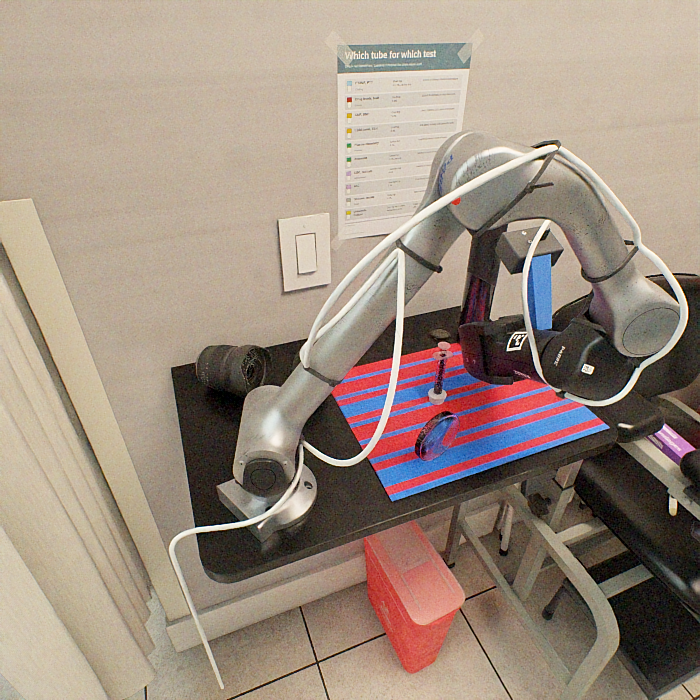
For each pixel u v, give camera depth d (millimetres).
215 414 735
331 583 1399
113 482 919
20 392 614
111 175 641
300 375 493
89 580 755
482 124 799
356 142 737
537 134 848
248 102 654
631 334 459
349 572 1402
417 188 817
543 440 688
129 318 757
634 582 910
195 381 799
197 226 719
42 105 574
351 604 1406
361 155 751
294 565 1303
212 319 812
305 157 722
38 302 692
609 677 1251
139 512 986
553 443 684
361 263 331
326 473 643
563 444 686
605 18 776
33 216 631
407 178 800
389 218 828
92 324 741
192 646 1311
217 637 1332
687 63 882
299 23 625
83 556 727
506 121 812
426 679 1248
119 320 753
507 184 364
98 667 865
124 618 854
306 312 873
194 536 1092
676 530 902
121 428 863
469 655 1295
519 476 644
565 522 1628
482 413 734
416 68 710
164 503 1002
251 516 556
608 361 492
